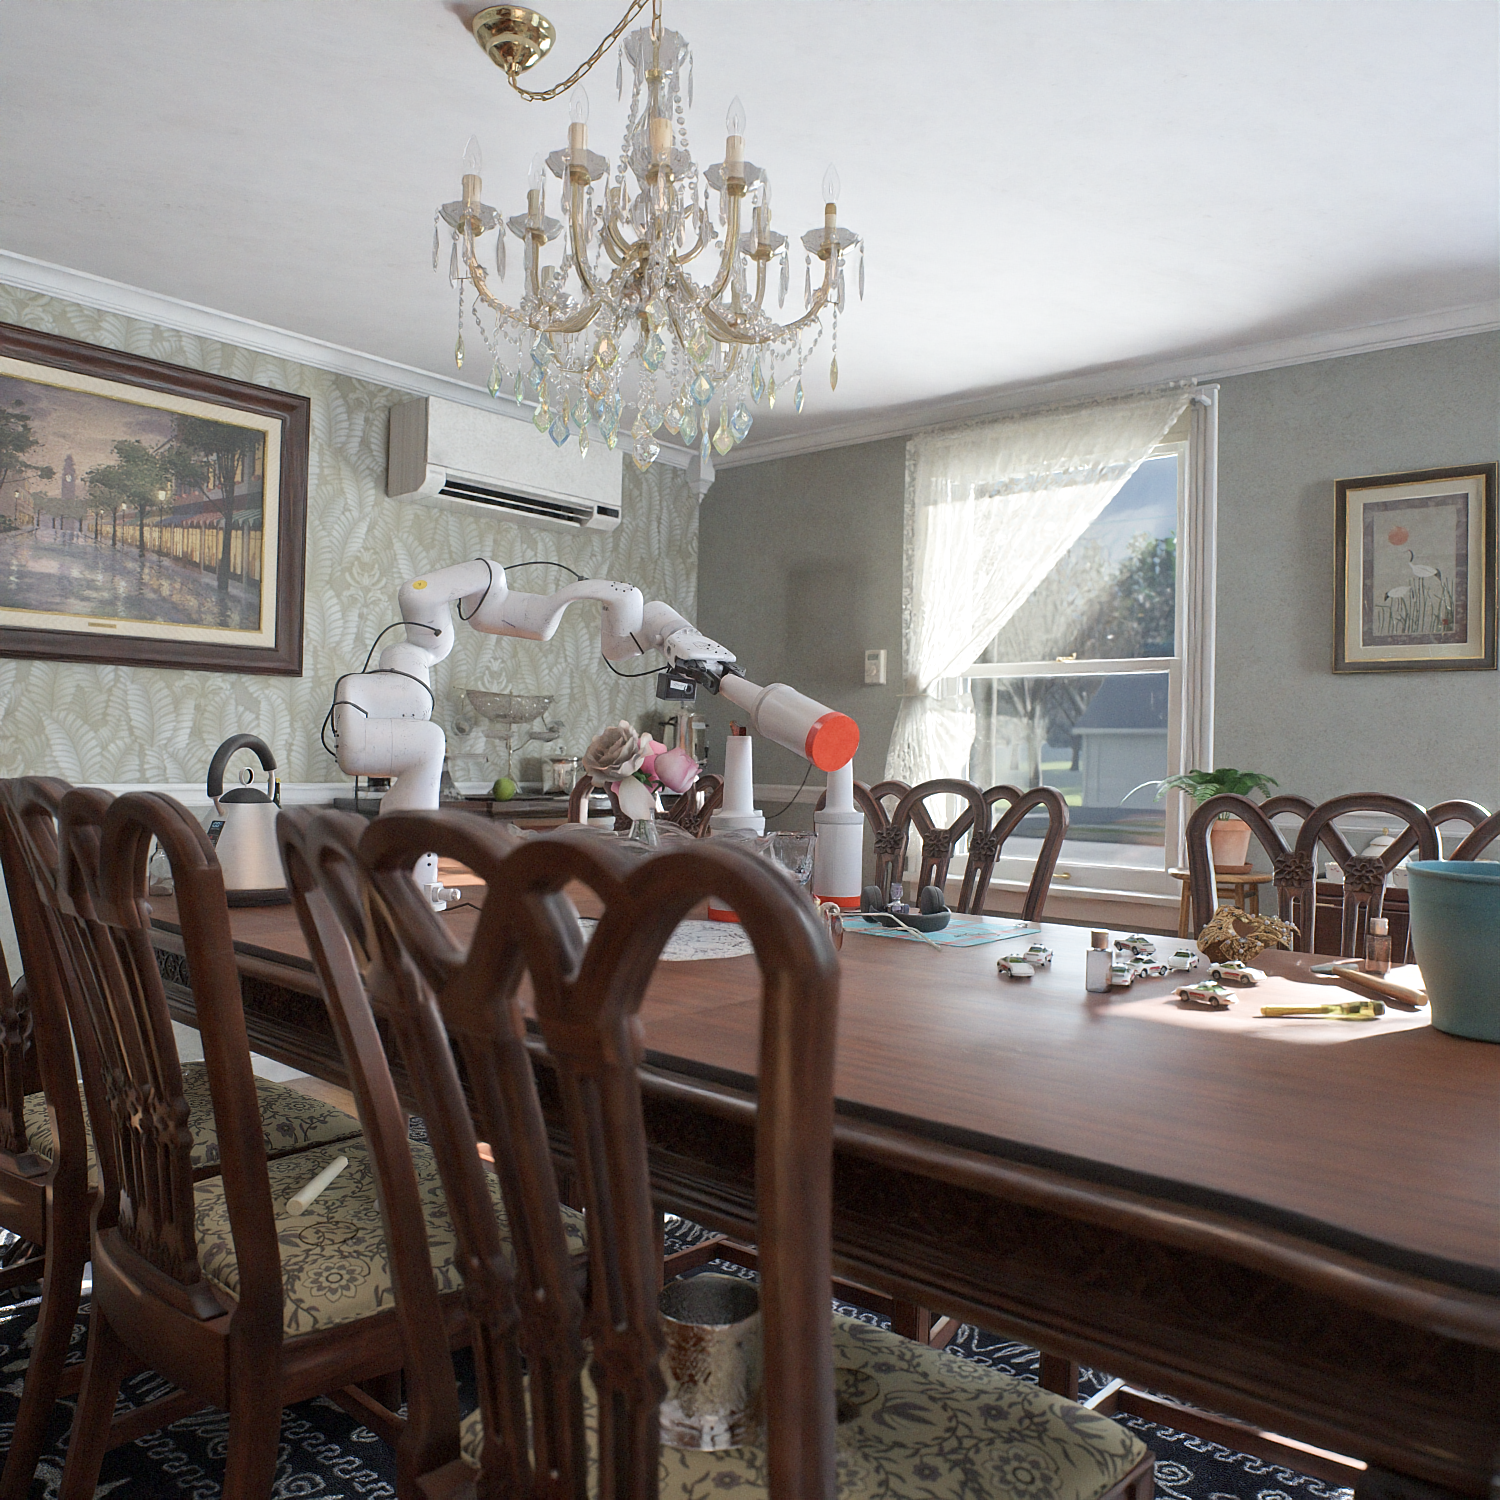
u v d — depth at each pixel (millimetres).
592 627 4566
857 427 4433
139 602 3259
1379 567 3267
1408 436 3233
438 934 784
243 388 3438
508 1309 863
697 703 5000
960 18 1949
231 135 2367
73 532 3121
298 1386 1206
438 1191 1515
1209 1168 771
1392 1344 683
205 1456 1660
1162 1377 760
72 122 2307
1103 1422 1033
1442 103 2134
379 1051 957
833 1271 937
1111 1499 983
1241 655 3532
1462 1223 676
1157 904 3626
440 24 1991
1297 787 3421
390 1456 1683
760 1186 672
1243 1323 740
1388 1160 787
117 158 2458
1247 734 3518
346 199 2656
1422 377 3209
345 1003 940
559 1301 808
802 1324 688
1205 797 3057
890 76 2130
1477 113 2160
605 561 4611
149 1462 1638
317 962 935
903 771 4165
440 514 4030
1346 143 2298
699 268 3026
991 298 3178
